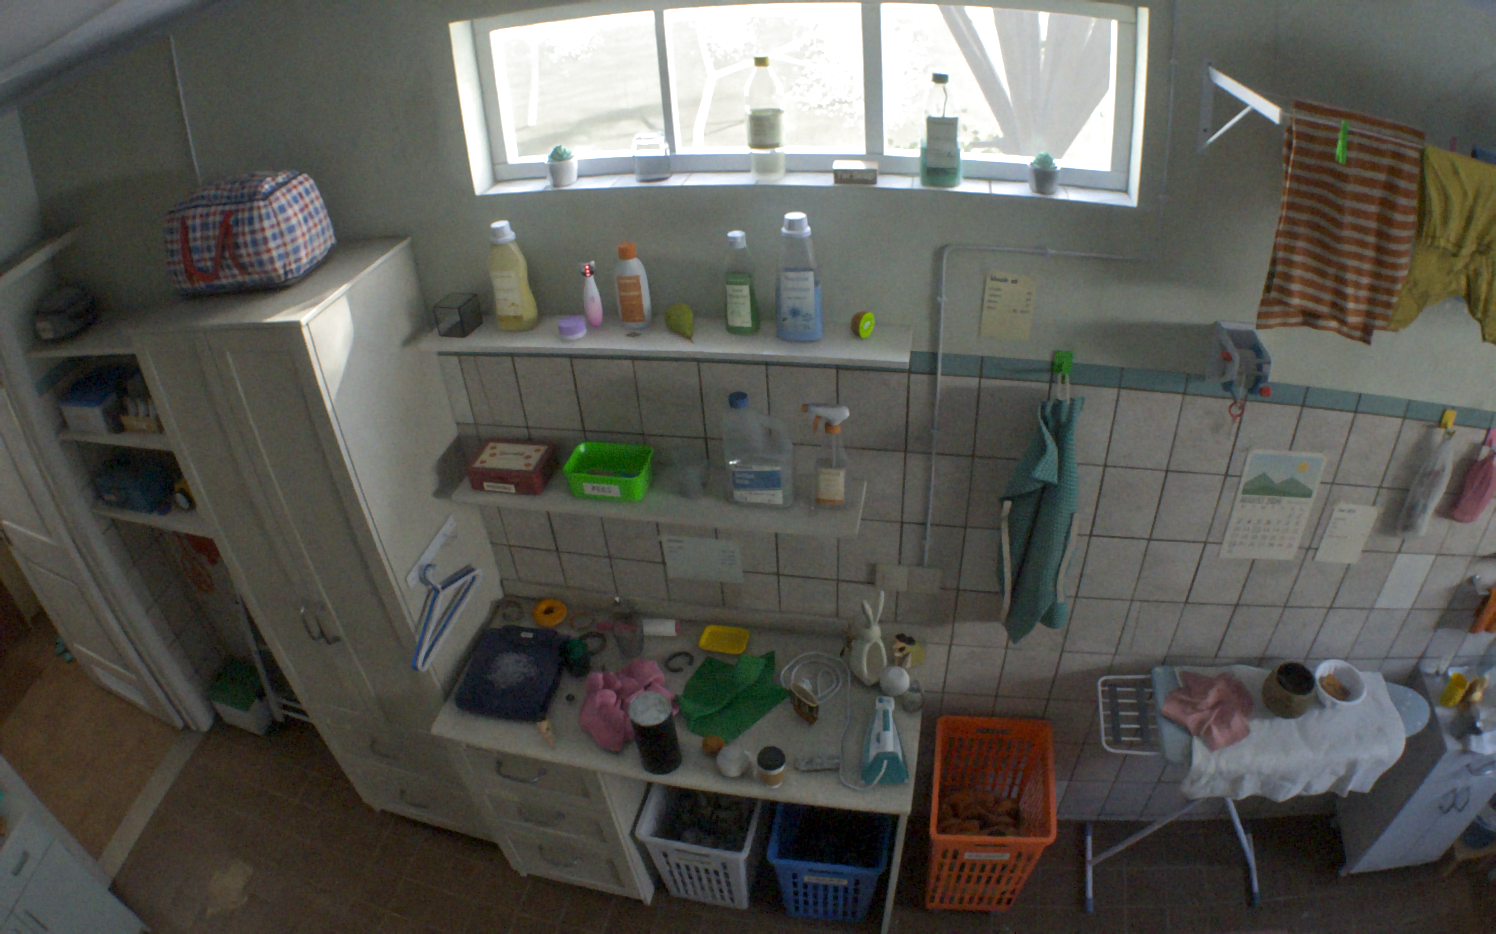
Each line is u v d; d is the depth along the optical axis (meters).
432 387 2.079
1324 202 1.243
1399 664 1.999
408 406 1.978
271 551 2.025
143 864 2.512
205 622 3.181
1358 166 1.182
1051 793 2.138
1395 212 1.187
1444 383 1.513
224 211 1.595
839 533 1.887
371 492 1.849
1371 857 2.070
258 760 3.021
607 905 2.549
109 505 2.501
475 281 1.949
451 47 1.617
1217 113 1.370
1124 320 1.668
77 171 1.981
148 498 2.425
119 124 1.858
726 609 2.362
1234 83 1.186
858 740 2.034
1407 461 1.651
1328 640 2.009
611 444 2.090
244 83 1.735
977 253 1.666
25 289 2.100
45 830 1.849
